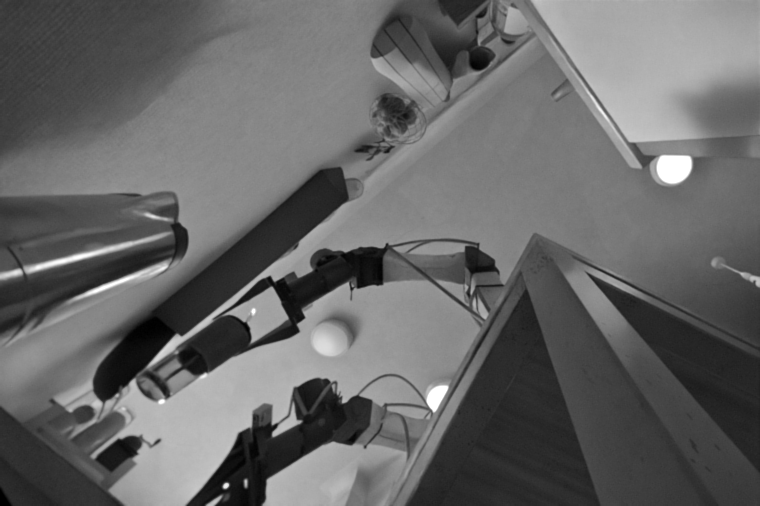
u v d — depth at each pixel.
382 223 2.005
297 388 0.619
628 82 0.214
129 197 0.406
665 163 1.866
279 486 2.345
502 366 0.191
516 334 0.187
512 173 1.950
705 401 0.224
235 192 0.754
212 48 0.378
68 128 0.355
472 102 1.866
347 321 2.124
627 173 1.951
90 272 0.336
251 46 0.412
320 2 0.429
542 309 0.144
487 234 2.018
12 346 0.712
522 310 0.184
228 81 0.437
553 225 2.008
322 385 0.644
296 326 0.507
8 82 0.288
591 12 0.197
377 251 0.646
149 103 0.387
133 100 0.371
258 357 2.169
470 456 0.233
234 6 0.352
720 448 0.068
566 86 0.367
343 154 1.107
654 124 0.222
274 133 0.642
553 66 1.842
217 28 0.360
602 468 0.073
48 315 0.317
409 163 1.939
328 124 0.793
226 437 2.273
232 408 2.235
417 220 2.002
